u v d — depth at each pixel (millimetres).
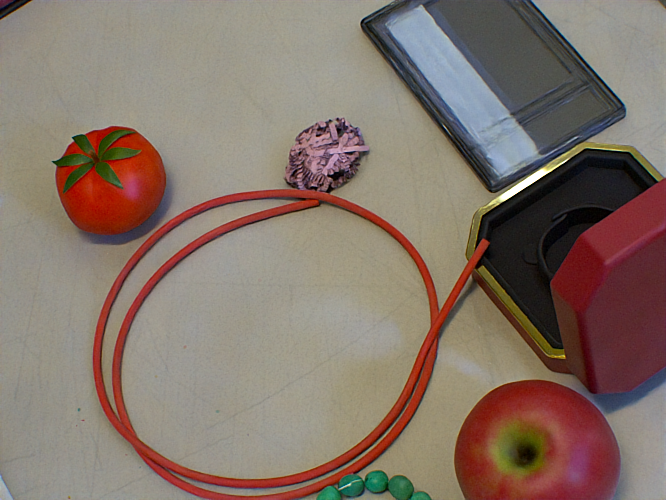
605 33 737
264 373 678
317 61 766
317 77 761
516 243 671
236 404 672
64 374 700
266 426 663
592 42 736
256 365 681
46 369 703
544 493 558
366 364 669
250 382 677
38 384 700
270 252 711
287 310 692
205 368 685
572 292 550
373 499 634
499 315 668
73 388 695
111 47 802
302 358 677
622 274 544
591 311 550
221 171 742
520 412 569
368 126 738
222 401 675
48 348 709
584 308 547
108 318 711
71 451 677
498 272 660
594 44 735
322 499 630
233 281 707
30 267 736
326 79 759
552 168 680
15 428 690
